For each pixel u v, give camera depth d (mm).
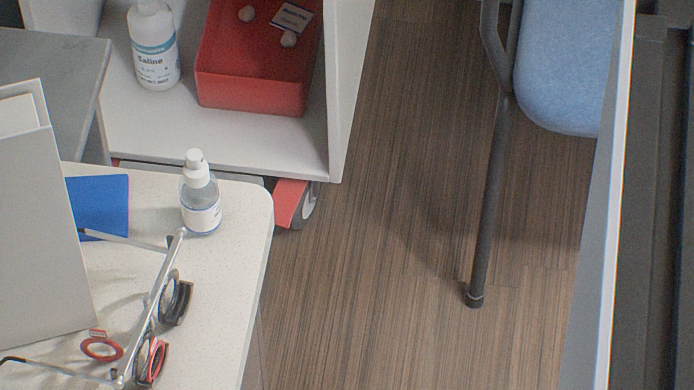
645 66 838
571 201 2701
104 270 1693
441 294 2614
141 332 1583
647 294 770
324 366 2551
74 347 1648
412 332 2580
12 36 2238
